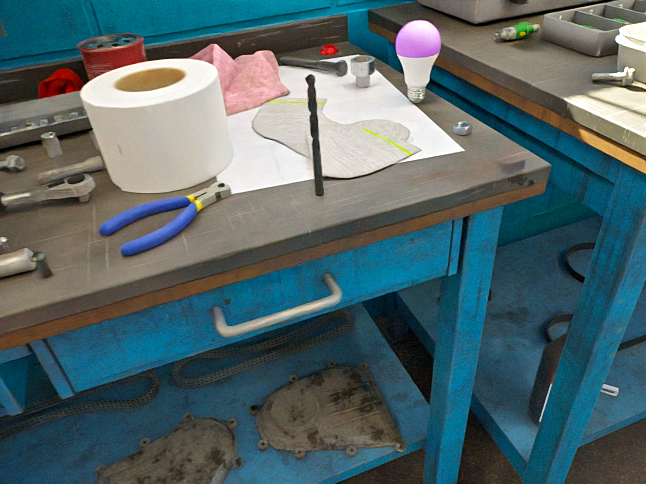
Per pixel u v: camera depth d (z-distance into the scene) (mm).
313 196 565
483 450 1222
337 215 532
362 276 615
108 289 467
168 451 975
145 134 550
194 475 943
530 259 1460
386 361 1151
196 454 966
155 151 562
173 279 486
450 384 822
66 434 1055
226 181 605
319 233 519
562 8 932
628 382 1111
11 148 723
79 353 529
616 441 1217
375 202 547
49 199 600
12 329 454
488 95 797
